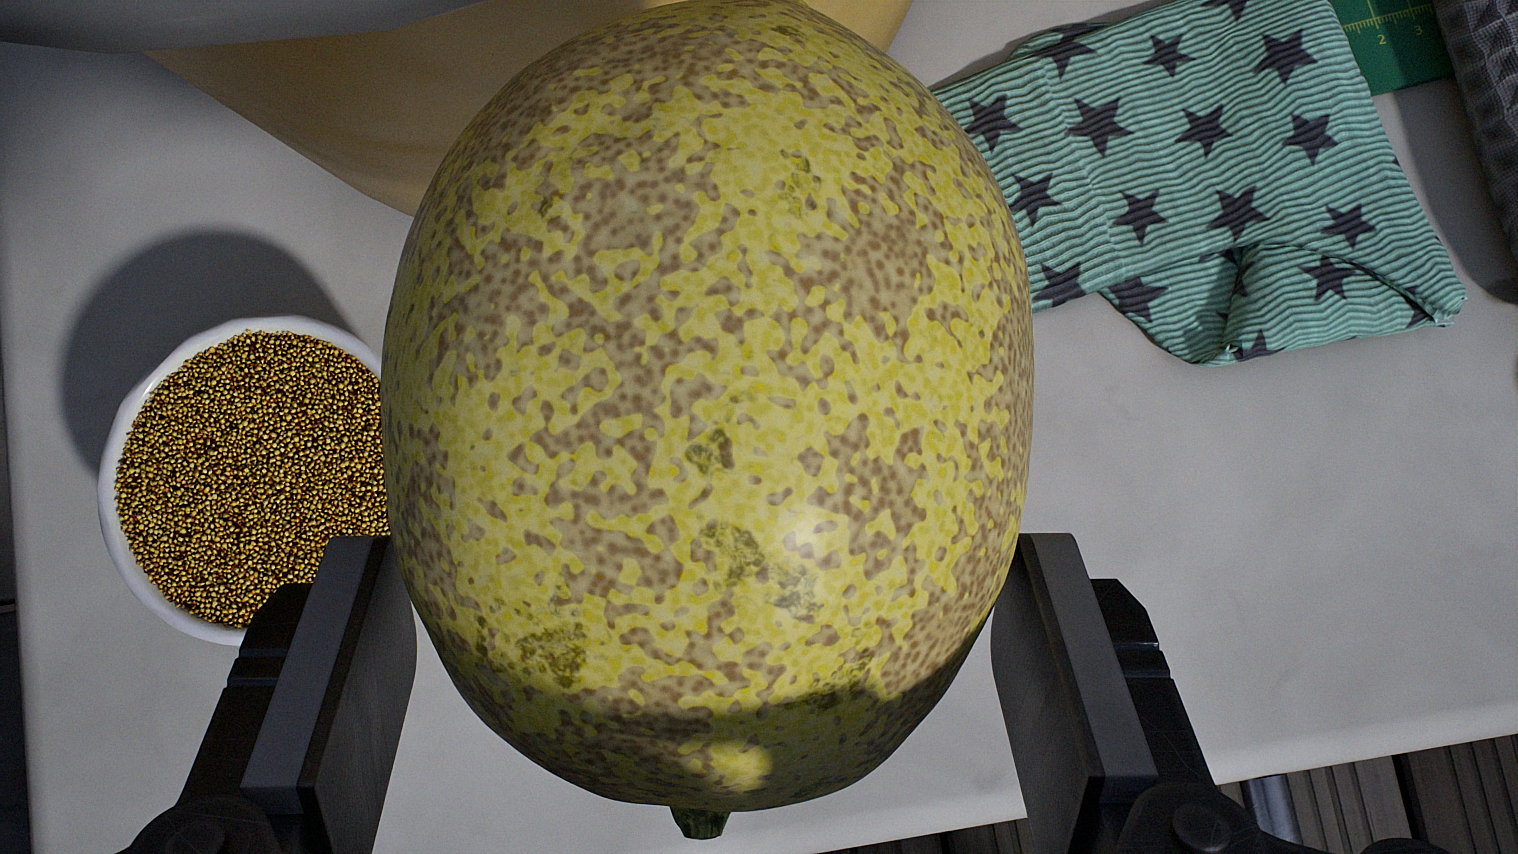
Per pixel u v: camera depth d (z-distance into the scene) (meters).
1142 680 0.133
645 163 0.117
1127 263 0.327
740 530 0.112
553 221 0.117
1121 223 0.329
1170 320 0.327
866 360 0.116
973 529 0.125
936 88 0.343
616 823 0.316
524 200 0.119
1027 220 0.332
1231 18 0.336
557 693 0.120
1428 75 0.334
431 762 0.321
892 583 0.119
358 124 0.245
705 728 0.120
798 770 0.128
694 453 0.112
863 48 0.134
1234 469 0.323
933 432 0.120
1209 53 0.335
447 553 0.120
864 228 0.118
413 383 0.123
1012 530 0.132
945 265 0.123
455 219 0.124
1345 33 0.337
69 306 0.347
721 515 0.112
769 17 0.130
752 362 0.112
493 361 0.116
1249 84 0.330
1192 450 0.324
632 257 0.114
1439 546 0.317
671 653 0.116
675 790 0.130
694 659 0.116
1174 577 0.319
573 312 0.115
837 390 0.114
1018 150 0.334
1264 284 0.320
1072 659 0.130
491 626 0.120
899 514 0.118
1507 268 0.328
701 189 0.115
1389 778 0.811
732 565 0.113
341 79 0.218
